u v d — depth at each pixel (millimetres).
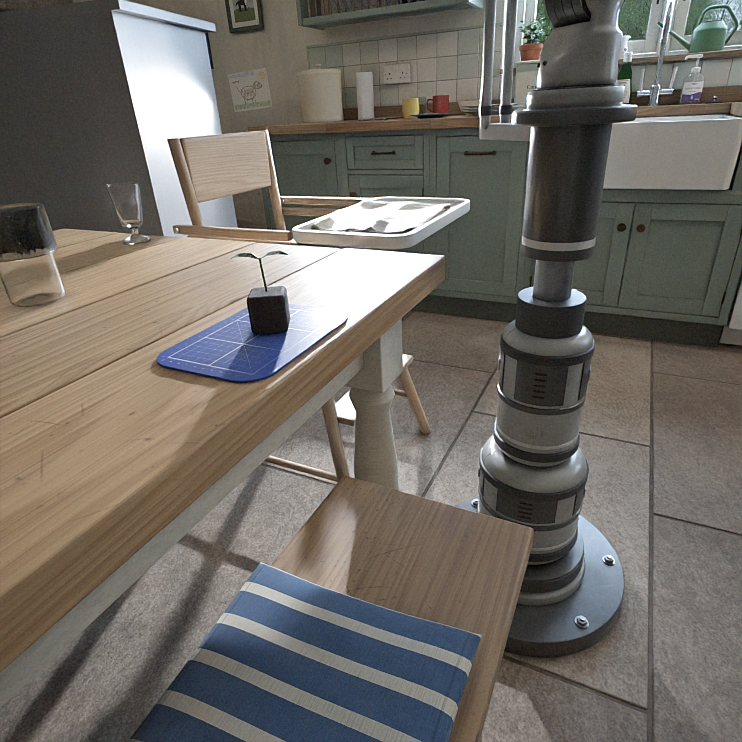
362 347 566
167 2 3134
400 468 1511
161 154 1417
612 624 1015
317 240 992
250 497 1429
